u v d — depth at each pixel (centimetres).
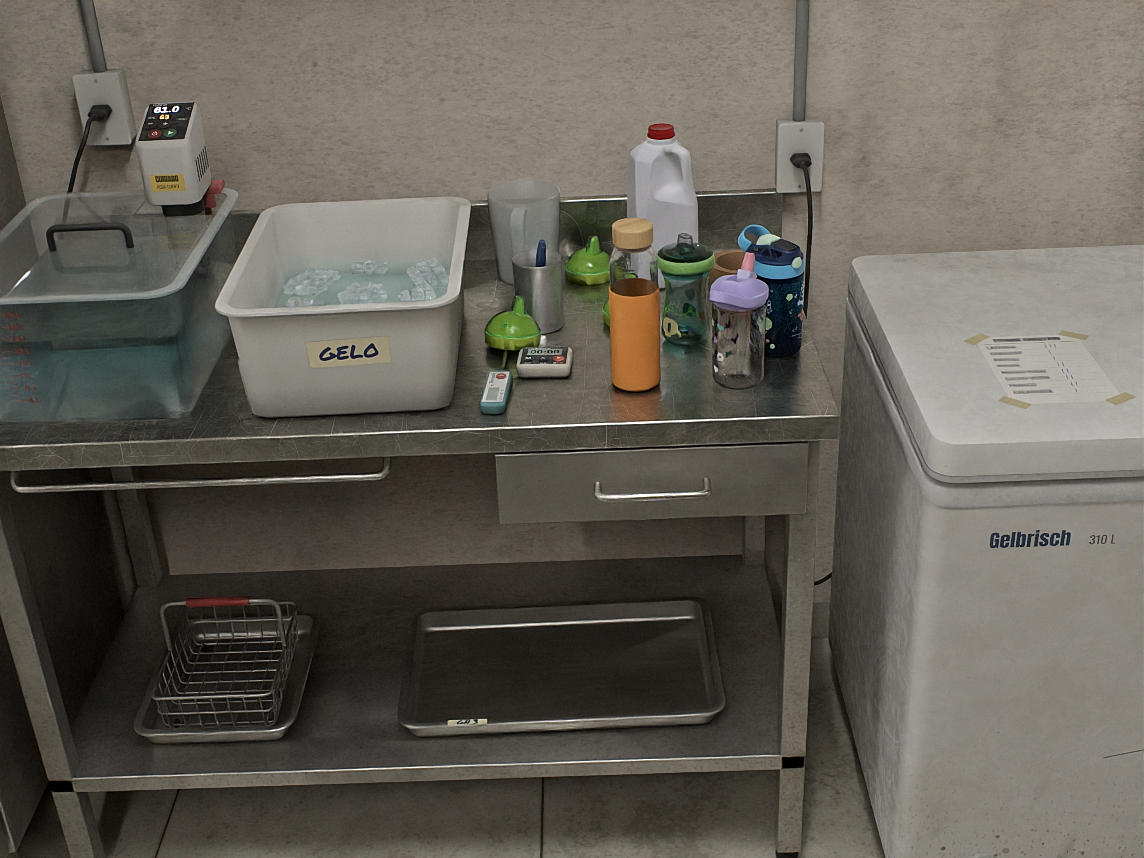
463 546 276.4
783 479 194.5
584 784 252.2
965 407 187.9
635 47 229.9
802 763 222.5
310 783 224.5
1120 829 211.7
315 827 245.7
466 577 268.5
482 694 237.8
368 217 221.7
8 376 191.7
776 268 197.6
